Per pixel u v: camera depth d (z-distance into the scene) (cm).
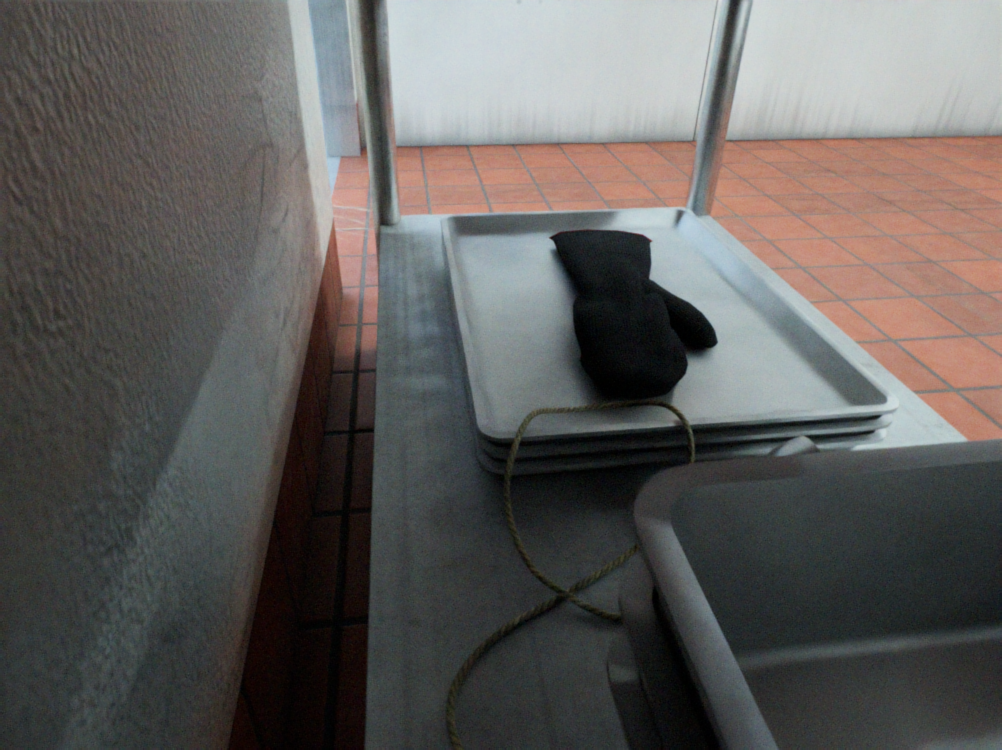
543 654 38.7
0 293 20.8
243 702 44.6
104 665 26.0
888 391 52.6
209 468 40.4
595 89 214.1
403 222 97.0
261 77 62.8
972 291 131.7
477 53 203.6
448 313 73.7
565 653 38.8
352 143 203.3
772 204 173.8
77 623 24.2
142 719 29.1
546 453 48.1
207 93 44.7
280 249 67.1
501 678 37.4
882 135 236.0
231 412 45.9
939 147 226.7
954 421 95.3
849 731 26.6
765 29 211.3
